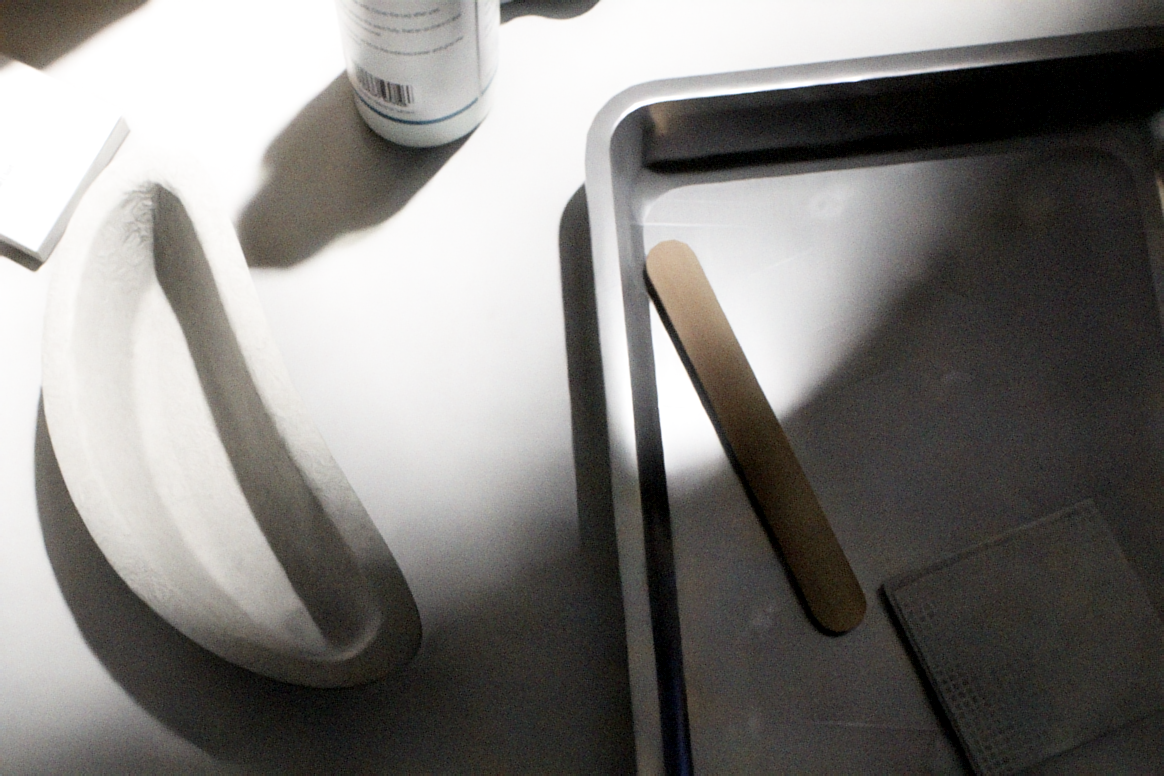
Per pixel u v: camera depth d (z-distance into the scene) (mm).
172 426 402
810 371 389
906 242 393
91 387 378
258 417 373
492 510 391
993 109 387
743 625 377
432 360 401
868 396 386
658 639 366
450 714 381
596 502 389
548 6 419
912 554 376
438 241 408
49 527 402
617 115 380
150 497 388
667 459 388
